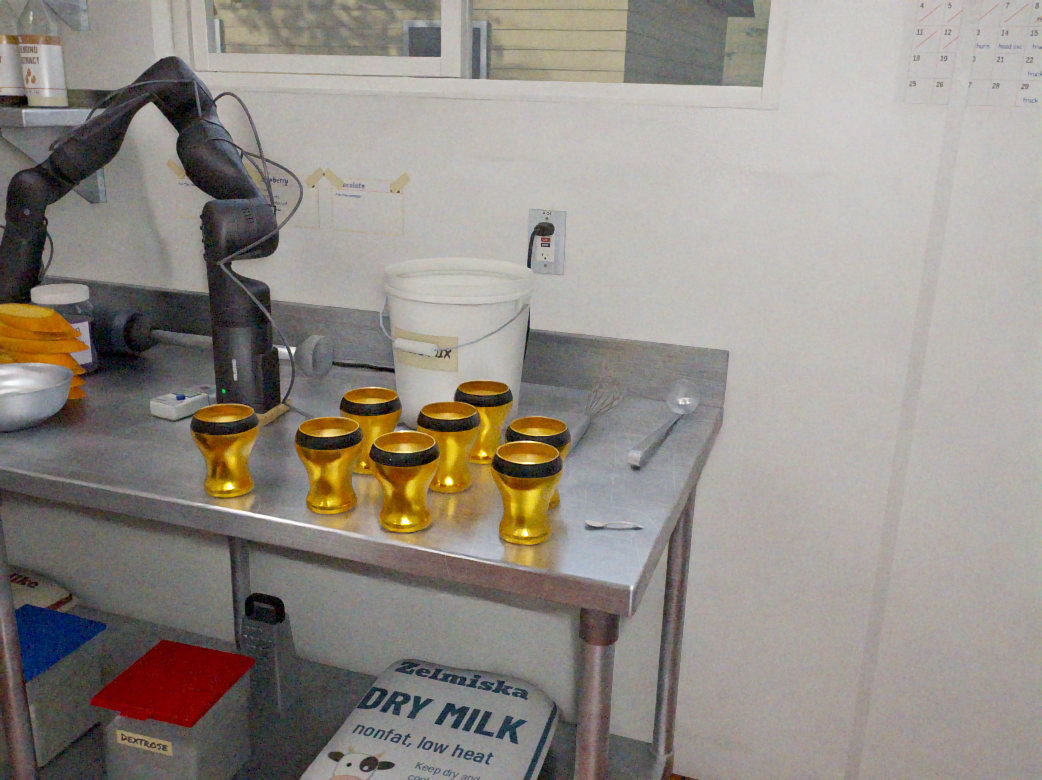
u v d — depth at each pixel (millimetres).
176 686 1664
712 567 1777
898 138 1478
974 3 1394
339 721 1914
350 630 2104
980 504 1587
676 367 1668
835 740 1791
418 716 1729
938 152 1465
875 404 1599
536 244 1714
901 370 1570
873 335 1570
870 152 1496
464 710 1750
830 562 1700
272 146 1841
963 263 1496
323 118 1790
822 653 1752
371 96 1746
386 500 1159
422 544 1133
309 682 2035
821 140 1515
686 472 1373
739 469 1708
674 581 1729
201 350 1920
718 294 1635
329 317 1873
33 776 1563
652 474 1362
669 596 1743
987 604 1628
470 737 1677
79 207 2034
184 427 1491
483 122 1690
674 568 1723
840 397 1615
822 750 1805
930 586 1652
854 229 1535
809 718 1796
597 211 1666
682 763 1915
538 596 1092
